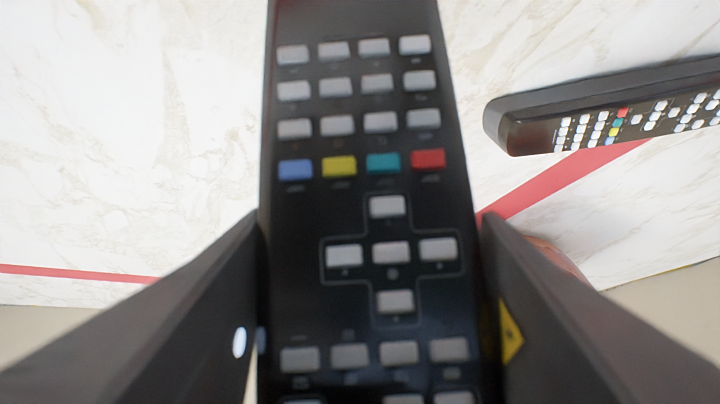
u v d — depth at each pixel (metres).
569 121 0.250
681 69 0.238
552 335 0.067
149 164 0.313
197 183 0.341
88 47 0.214
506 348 0.086
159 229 0.417
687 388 0.051
